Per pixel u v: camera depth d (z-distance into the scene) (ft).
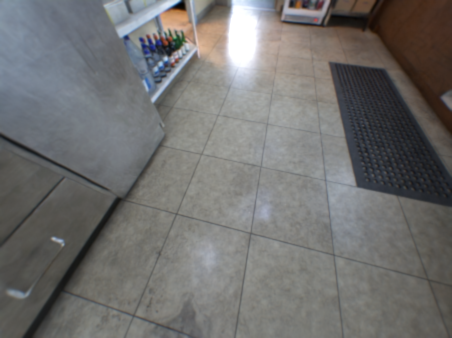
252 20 7.602
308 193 2.719
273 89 4.428
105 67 1.680
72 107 1.460
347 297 1.962
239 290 1.980
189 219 2.444
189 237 2.304
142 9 2.986
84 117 1.580
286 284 2.022
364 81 4.688
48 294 1.605
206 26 7.045
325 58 5.535
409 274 2.105
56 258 1.607
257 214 2.505
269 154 3.167
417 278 2.083
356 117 3.829
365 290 2.003
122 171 2.220
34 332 1.737
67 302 1.889
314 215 2.513
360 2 6.500
